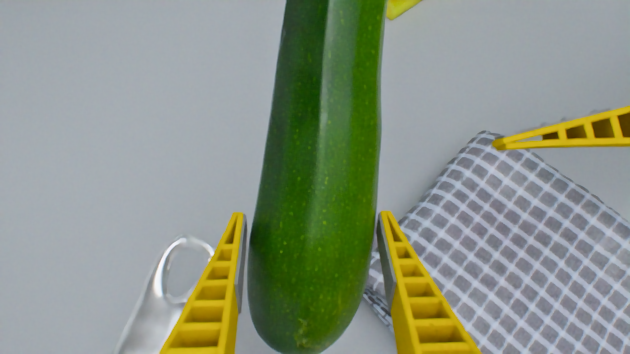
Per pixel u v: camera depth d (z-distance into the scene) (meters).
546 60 0.440
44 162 0.383
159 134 0.396
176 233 0.362
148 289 0.230
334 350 0.331
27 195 0.371
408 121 0.409
